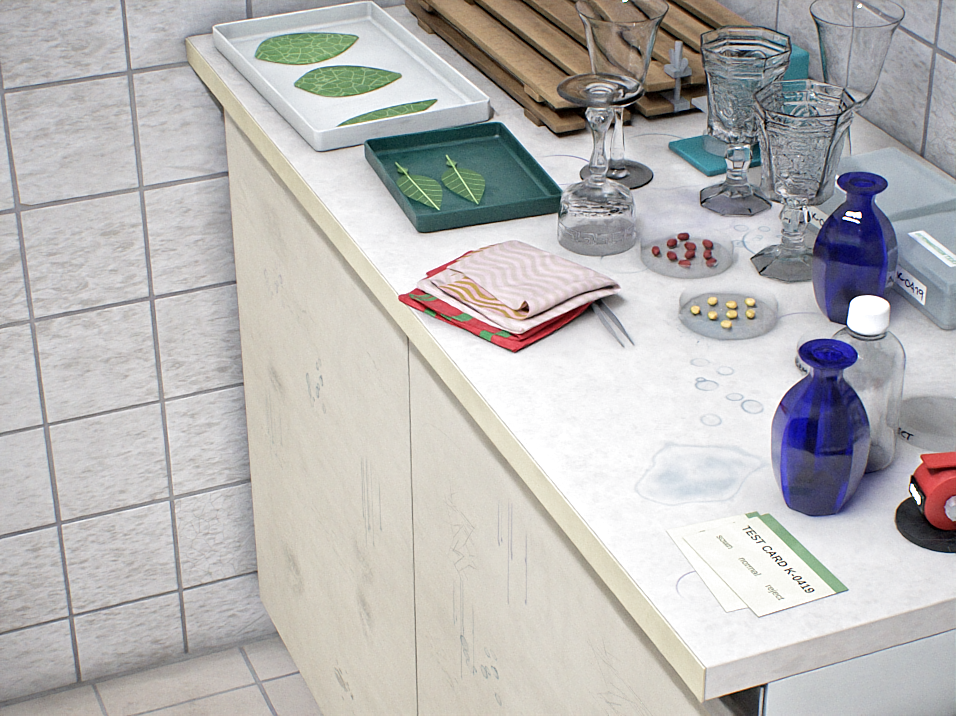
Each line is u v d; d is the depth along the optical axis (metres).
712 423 1.605
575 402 1.634
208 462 2.648
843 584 1.416
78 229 2.419
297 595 2.531
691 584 1.418
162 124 2.399
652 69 2.139
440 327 1.744
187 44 2.351
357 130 2.070
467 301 1.751
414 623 2.070
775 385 1.656
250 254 2.404
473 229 1.910
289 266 2.247
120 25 2.320
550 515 1.639
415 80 2.227
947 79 1.988
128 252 2.460
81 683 2.732
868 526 1.480
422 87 2.209
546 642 1.709
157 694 2.716
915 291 1.761
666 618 1.385
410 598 2.064
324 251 2.104
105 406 2.547
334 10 2.372
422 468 1.937
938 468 1.453
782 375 1.670
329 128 2.113
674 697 1.475
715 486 1.526
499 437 1.620
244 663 2.773
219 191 2.470
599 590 1.571
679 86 2.131
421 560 2.001
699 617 1.385
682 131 2.110
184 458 2.631
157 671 2.759
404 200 1.925
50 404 2.514
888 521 1.485
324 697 2.506
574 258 1.857
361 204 1.959
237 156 2.368
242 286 2.475
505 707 1.847
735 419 1.610
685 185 1.994
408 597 2.070
